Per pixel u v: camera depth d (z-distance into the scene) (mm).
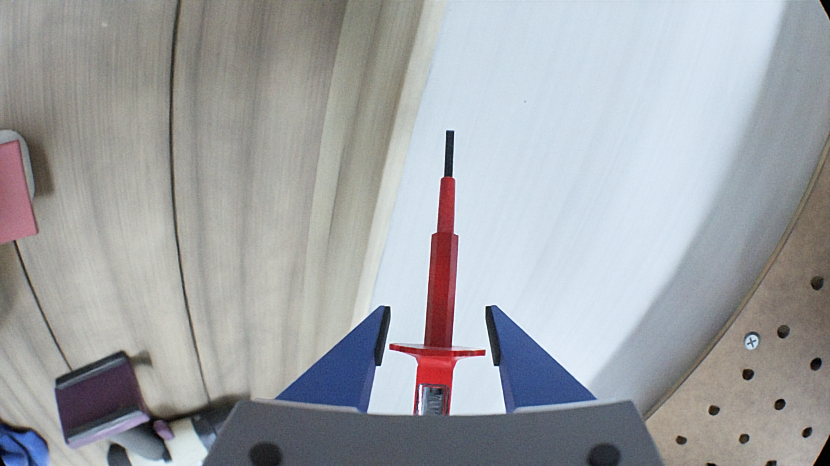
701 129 148
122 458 346
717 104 139
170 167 278
